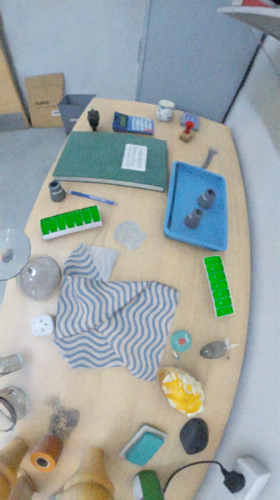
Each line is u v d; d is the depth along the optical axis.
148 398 0.383
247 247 0.450
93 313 0.382
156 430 0.358
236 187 0.487
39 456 0.285
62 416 0.371
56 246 0.439
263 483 0.173
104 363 0.389
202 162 0.500
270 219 0.382
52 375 0.389
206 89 0.479
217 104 0.535
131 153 0.469
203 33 0.207
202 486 0.337
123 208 0.459
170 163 0.493
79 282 0.381
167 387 0.337
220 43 0.227
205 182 0.478
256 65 0.245
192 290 0.426
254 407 0.316
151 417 0.375
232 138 0.539
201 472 0.342
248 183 0.483
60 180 0.471
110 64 0.944
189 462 0.350
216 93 0.480
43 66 0.938
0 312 0.410
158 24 0.217
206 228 0.450
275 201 0.358
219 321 0.415
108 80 1.127
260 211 0.426
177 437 0.365
